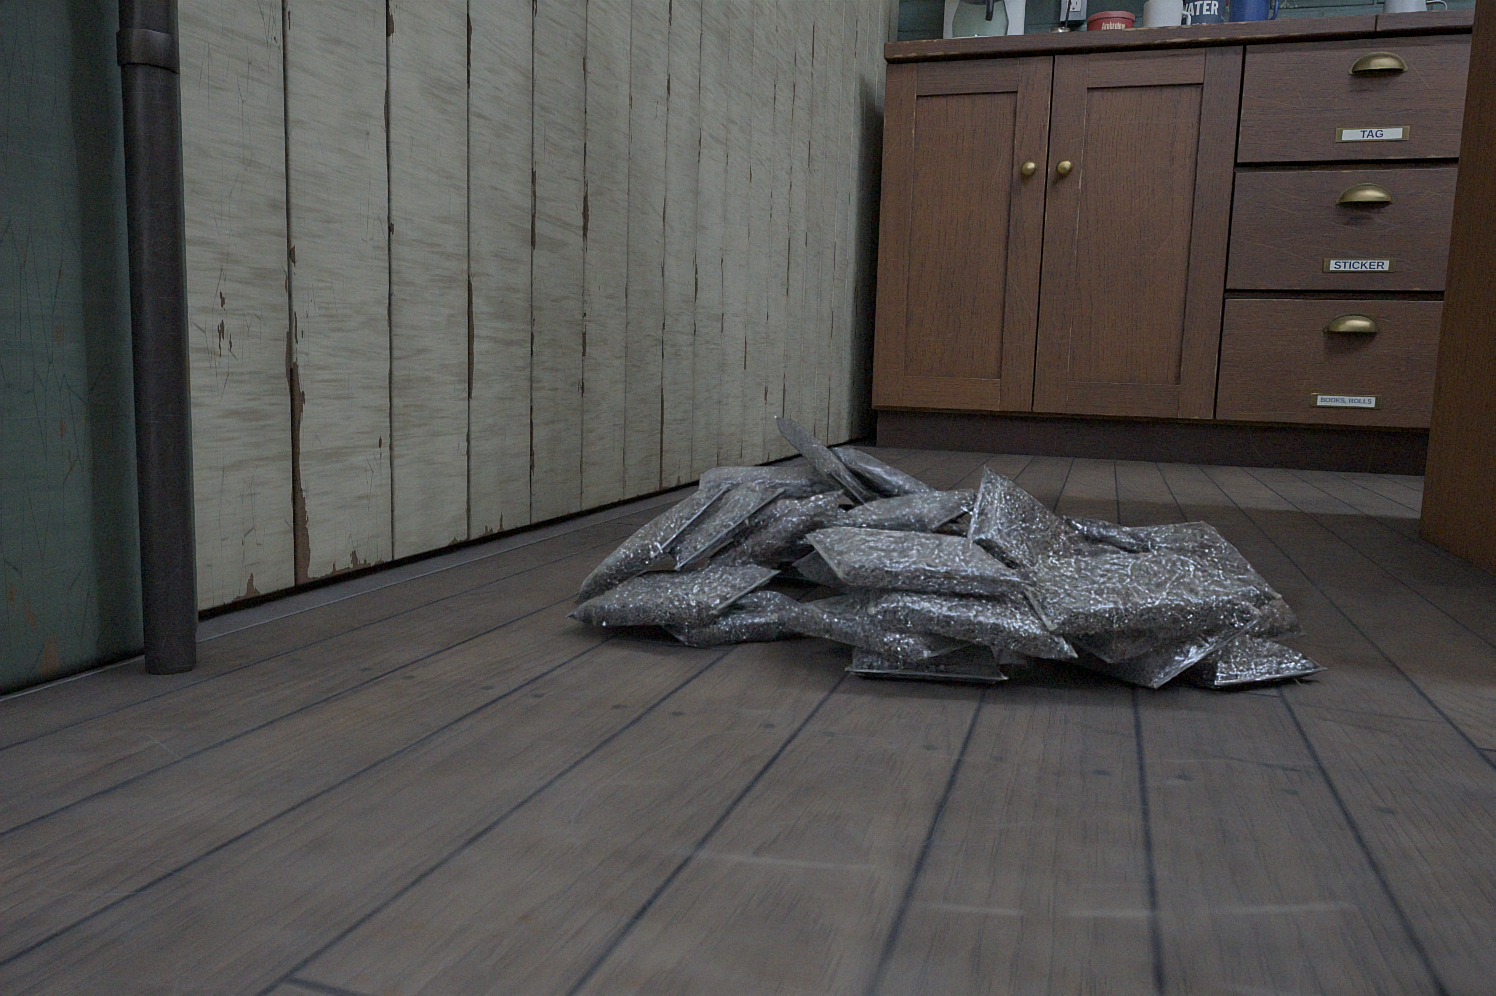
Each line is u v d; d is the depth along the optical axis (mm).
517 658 699
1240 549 1231
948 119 2436
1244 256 2279
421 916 376
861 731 580
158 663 641
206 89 726
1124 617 633
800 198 2099
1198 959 363
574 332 1248
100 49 615
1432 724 621
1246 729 602
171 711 578
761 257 1891
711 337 1680
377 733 554
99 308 626
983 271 2449
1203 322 2316
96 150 617
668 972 346
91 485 628
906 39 2873
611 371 1349
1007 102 2394
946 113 2436
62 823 440
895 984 343
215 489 756
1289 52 2213
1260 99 2238
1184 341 2332
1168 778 525
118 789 475
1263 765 547
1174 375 2353
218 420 755
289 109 800
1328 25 2170
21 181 576
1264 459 2356
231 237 755
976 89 2404
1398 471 2281
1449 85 2137
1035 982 347
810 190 2163
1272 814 486
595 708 604
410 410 963
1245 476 2138
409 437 964
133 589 661
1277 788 517
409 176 939
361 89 873
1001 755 550
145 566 635
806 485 952
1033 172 2359
